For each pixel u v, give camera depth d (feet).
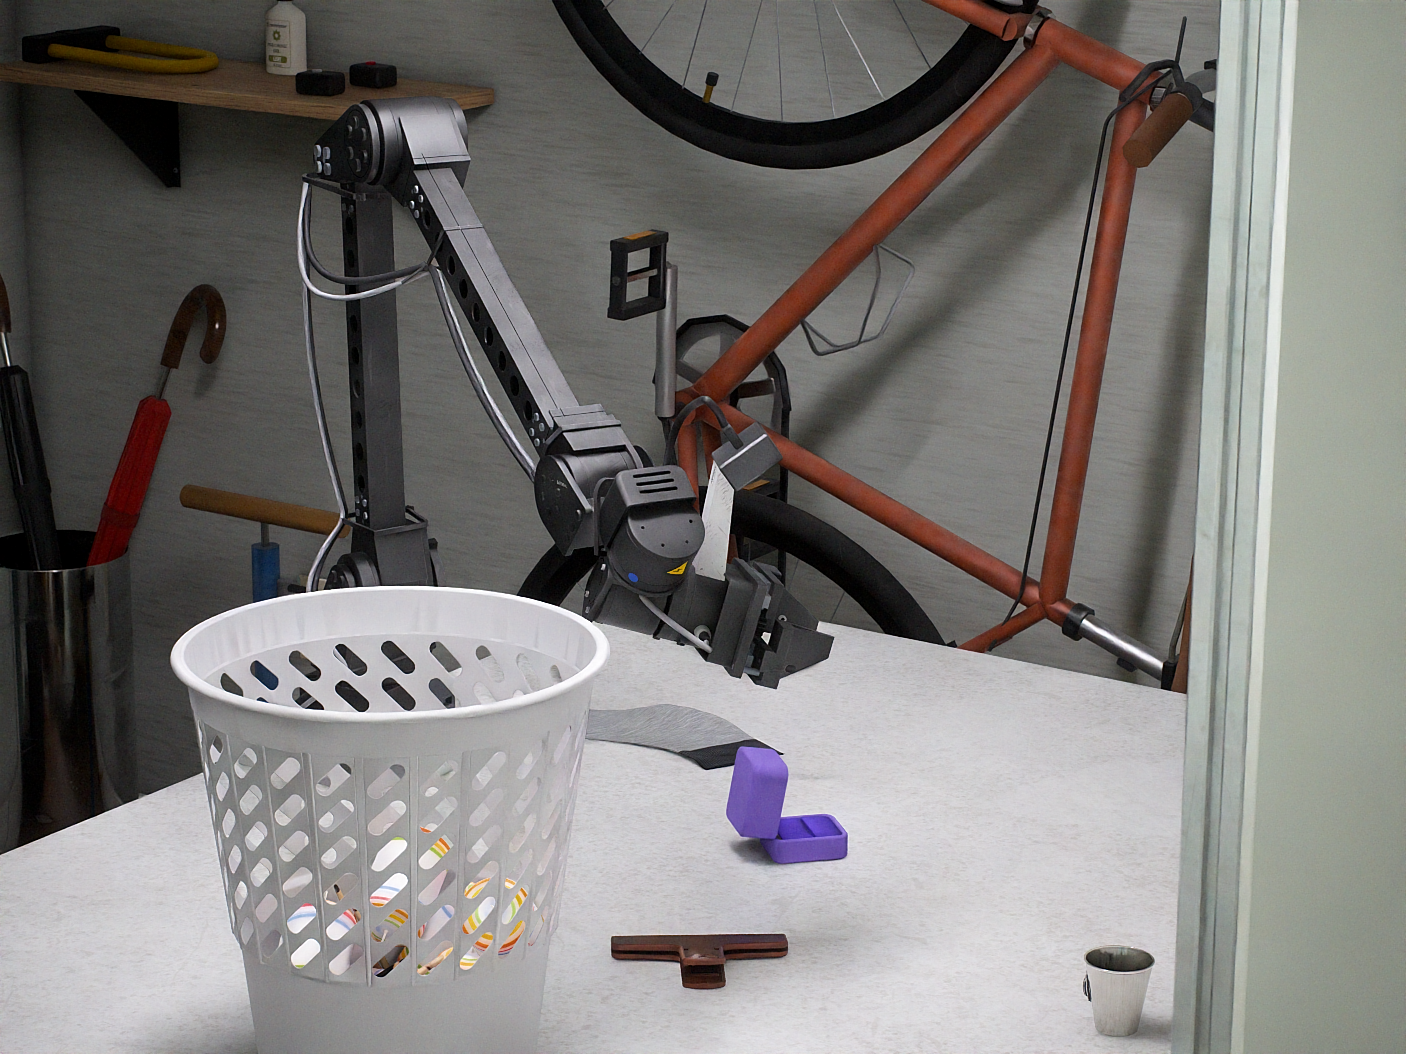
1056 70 12.347
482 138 13.829
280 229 14.520
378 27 13.998
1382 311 5.171
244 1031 8.013
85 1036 7.981
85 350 15.298
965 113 11.646
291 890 7.976
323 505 14.723
